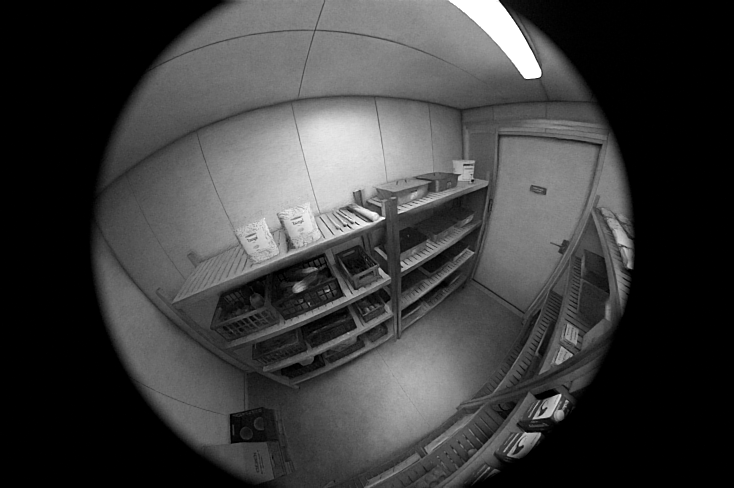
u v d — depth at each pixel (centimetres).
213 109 40.4
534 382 26.3
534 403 19.3
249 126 61.4
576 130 40.7
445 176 102.0
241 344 65.1
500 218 137.5
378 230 129.0
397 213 78.7
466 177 121.2
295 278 89.6
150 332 44.9
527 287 121.4
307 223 62.2
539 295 103.8
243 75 30.5
